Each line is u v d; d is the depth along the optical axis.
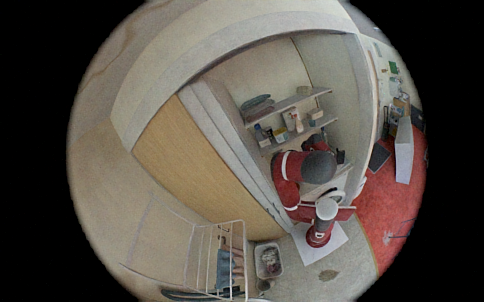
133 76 0.224
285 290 0.573
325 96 0.816
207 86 0.375
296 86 0.917
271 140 1.085
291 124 0.996
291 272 0.793
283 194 0.425
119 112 0.292
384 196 0.639
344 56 0.316
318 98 0.955
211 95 0.397
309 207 0.349
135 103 0.298
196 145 0.449
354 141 0.665
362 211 0.833
